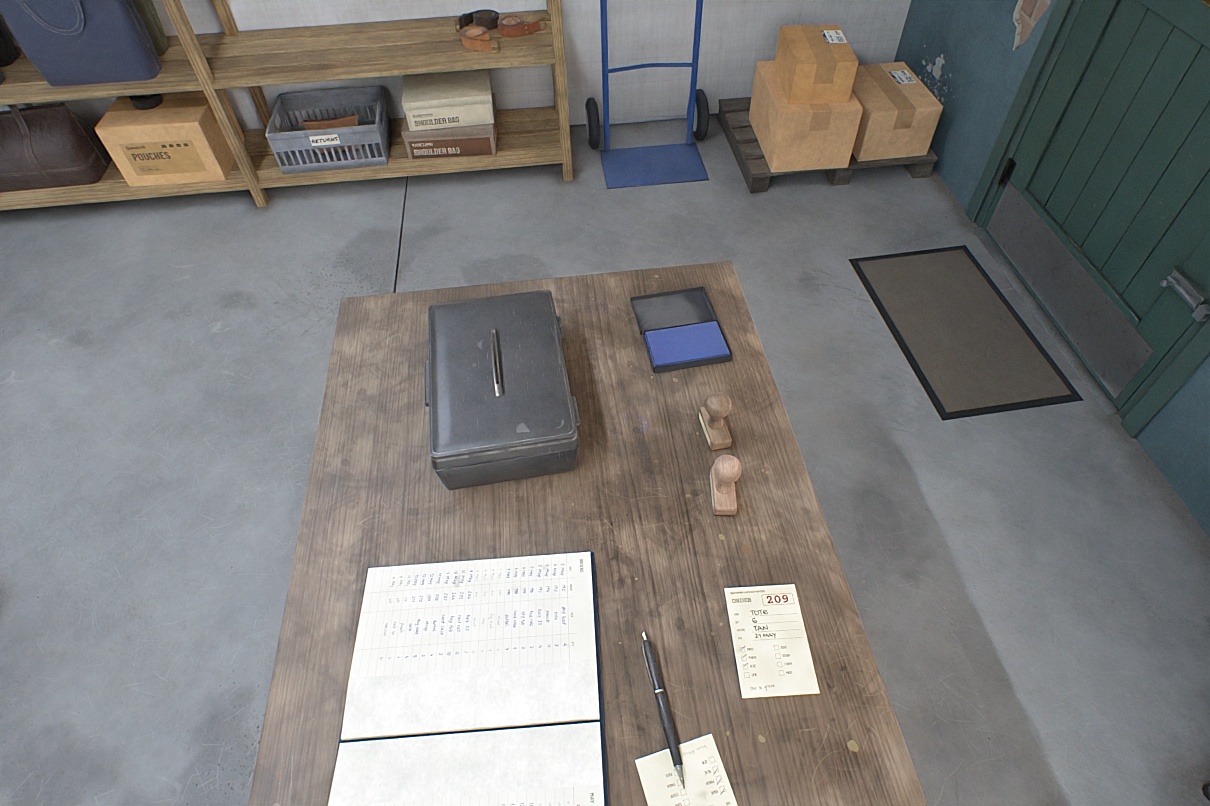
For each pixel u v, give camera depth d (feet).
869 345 7.336
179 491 6.356
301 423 6.827
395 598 2.443
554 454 2.670
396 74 8.074
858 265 8.144
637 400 3.040
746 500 2.710
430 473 2.820
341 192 9.299
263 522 6.133
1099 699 5.054
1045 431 6.583
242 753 4.949
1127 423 6.527
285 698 2.275
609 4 9.102
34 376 7.295
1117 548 5.806
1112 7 6.278
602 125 10.255
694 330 3.243
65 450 6.677
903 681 5.164
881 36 9.844
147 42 7.890
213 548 5.982
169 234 8.790
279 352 7.444
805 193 9.082
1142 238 6.254
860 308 7.694
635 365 3.170
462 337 2.927
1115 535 5.882
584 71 9.714
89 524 6.157
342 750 2.143
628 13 9.213
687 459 2.837
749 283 7.992
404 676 2.268
